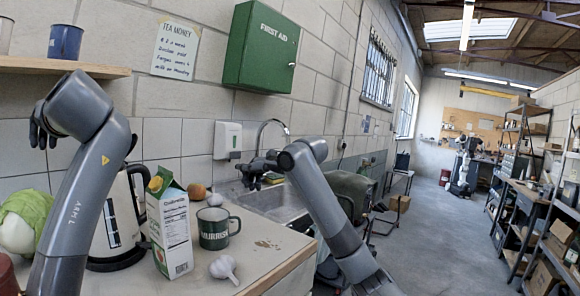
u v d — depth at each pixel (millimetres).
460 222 3401
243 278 460
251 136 1136
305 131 1595
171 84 708
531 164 3111
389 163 4336
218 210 591
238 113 1038
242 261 519
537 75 5001
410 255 2311
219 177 998
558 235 1344
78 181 170
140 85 604
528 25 3116
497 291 1713
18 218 214
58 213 146
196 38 740
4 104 239
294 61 1118
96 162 193
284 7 1115
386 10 2586
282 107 1321
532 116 3240
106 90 504
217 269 419
